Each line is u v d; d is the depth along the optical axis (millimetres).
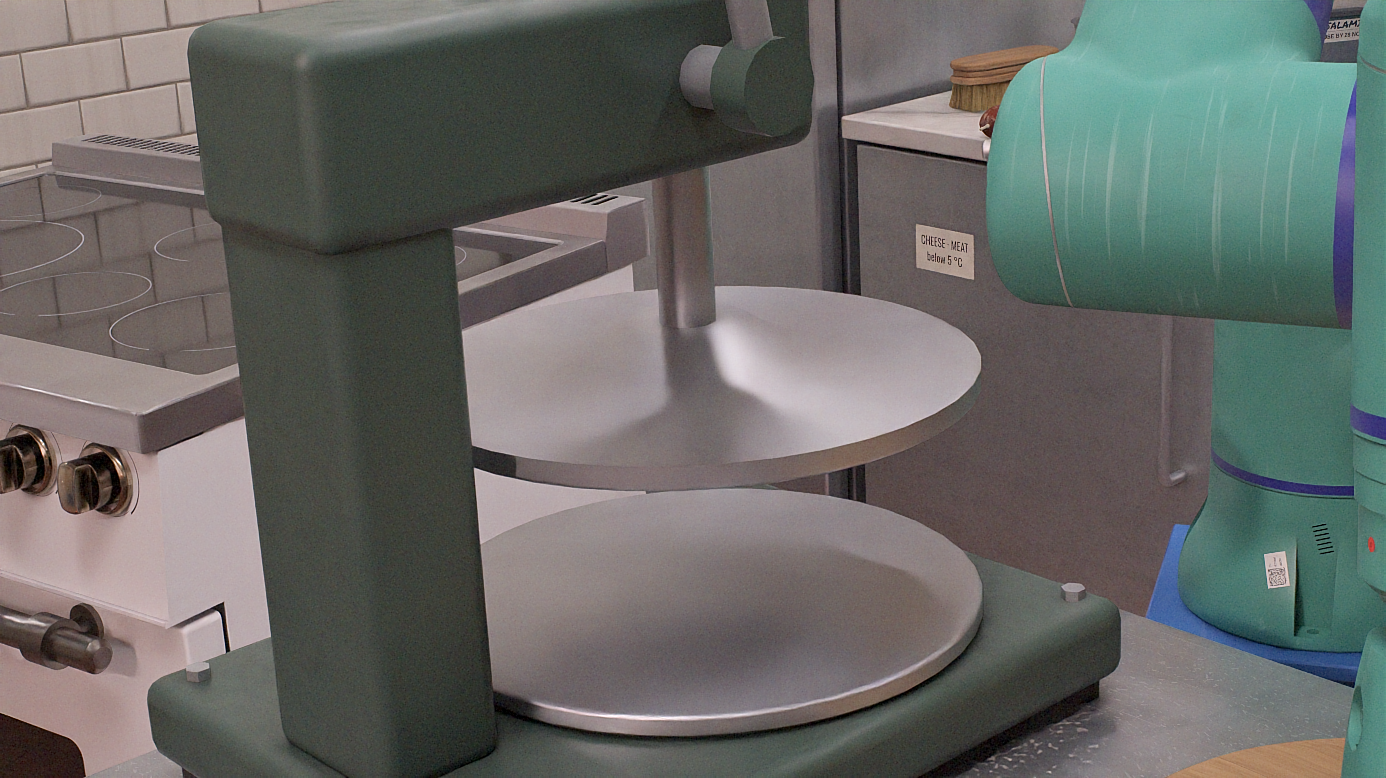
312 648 1052
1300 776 1129
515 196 1010
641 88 1048
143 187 2623
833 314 1251
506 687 1117
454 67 970
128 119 3049
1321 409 1423
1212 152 783
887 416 1084
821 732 1084
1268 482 1458
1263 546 1470
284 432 1019
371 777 1041
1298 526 1454
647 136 1057
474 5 997
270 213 968
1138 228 797
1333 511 1443
